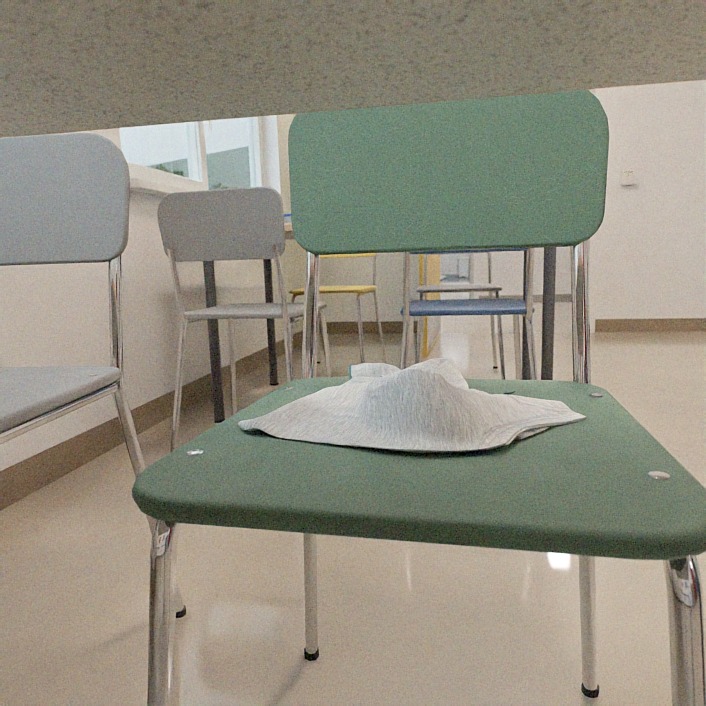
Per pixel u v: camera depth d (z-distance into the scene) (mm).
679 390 2498
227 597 1062
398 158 714
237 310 1818
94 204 873
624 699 792
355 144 726
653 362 3132
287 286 3888
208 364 2686
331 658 891
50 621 1007
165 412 2291
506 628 949
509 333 4444
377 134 720
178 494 382
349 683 838
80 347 1789
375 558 1183
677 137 4046
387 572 1129
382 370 679
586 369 669
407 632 947
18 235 886
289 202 3931
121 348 879
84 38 254
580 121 666
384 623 972
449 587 1072
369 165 723
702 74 336
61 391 711
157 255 2238
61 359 1705
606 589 1050
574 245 677
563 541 318
